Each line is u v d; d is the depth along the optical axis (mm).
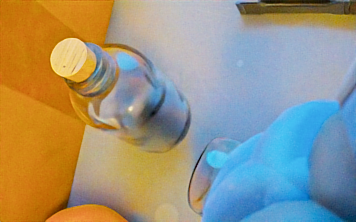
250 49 274
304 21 269
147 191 271
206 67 279
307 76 261
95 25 289
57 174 268
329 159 52
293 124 62
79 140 285
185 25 290
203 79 278
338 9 257
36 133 247
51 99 255
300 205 52
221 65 277
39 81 244
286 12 270
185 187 265
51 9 248
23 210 243
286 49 268
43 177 256
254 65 271
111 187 278
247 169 60
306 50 264
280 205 53
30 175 246
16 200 237
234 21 281
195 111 274
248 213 59
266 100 264
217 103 272
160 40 292
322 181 52
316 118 63
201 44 284
